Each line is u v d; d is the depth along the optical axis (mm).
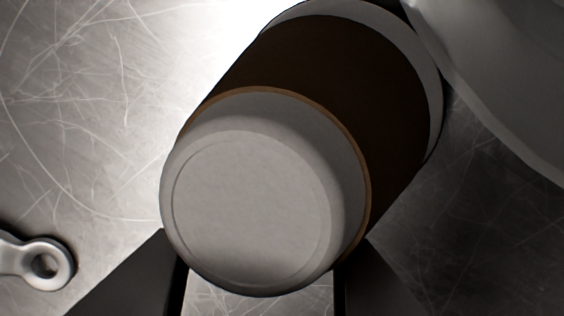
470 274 297
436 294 303
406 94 231
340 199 185
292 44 223
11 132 323
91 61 306
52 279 334
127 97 307
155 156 312
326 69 210
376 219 212
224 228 194
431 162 288
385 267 214
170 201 194
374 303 200
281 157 184
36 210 331
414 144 232
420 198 293
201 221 195
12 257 330
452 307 303
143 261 211
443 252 297
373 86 217
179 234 197
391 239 300
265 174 186
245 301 322
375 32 241
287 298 317
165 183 194
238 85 201
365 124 203
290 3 283
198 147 188
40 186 328
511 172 283
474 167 285
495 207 288
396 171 217
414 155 234
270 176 186
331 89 203
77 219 328
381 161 205
